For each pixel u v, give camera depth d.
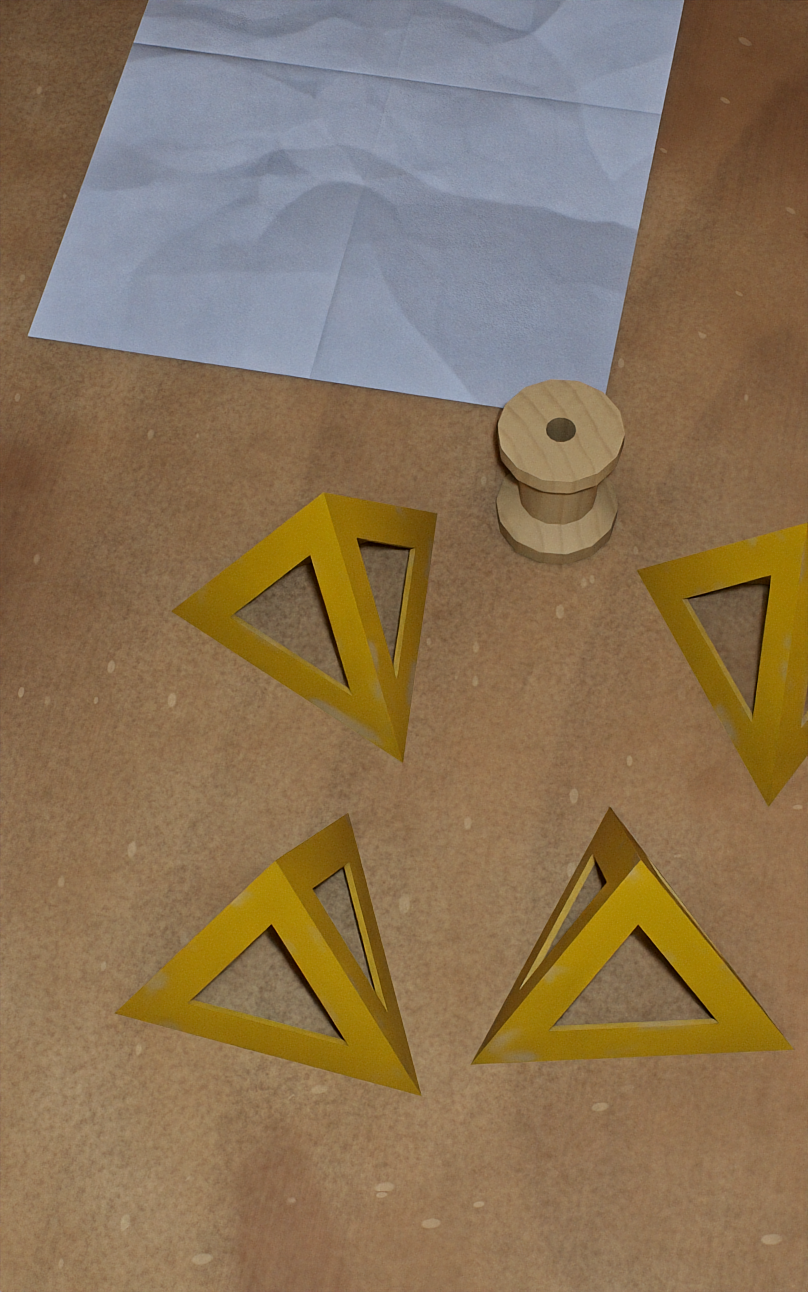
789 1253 0.403
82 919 0.437
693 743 0.453
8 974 0.431
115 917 0.437
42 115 0.539
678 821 0.445
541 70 0.543
